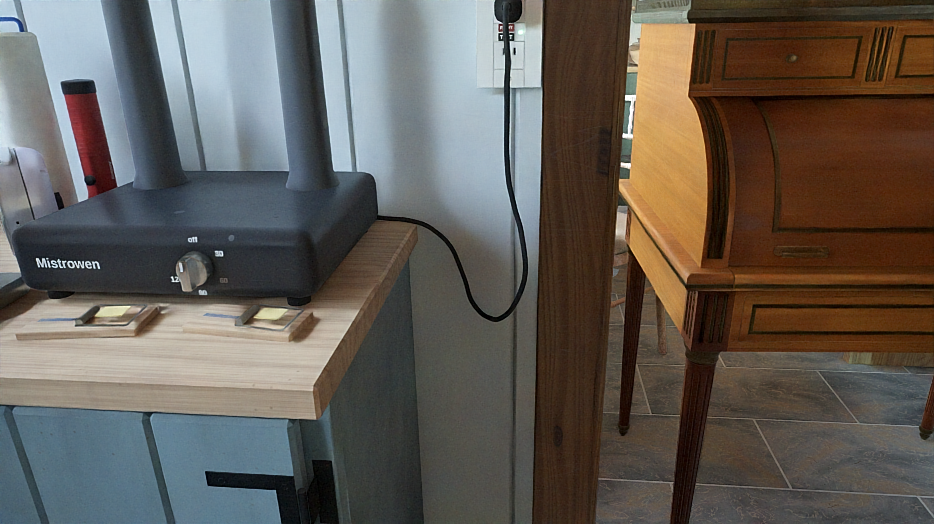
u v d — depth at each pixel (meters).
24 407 0.510
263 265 0.543
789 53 1.055
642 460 1.710
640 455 1.730
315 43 0.630
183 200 0.636
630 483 1.626
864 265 1.012
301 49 0.620
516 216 0.669
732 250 1.012
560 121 0.741
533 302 0.836
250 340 0.507
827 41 1.046
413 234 0.785
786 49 1.053
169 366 0.470
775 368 2.149
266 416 0.453
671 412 1.917
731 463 1.692
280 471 0.502
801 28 1.041
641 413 1.917
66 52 0.778
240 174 0.743
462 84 0.742
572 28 0.703
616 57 0.711
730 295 1.033
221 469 0.507
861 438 1.783
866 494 1.574
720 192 0.986
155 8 0.747
